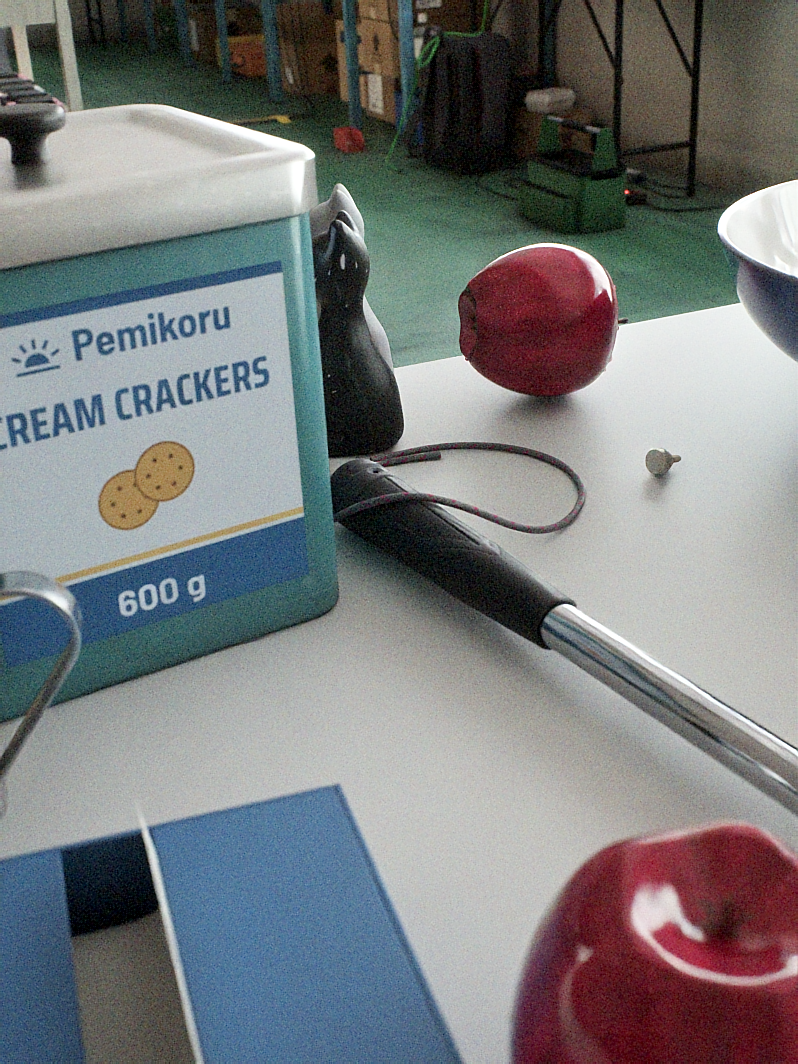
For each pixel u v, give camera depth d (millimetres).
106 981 315
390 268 3735
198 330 450
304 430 486
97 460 448
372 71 5299
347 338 645
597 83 4970
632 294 3407
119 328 436
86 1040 299
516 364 686
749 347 781
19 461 434
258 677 486
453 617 518
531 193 4098
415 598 533
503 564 497
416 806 416
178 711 469
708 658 483
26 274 414
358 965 288
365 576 552
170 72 7682
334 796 341
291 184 446
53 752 451
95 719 467
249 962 290
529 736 446
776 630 498
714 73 4318
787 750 393
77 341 430
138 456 455
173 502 469
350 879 313
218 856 322
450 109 4745
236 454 475
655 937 245
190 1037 294
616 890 255
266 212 445
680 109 4529
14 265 408
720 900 259
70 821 417
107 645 476
